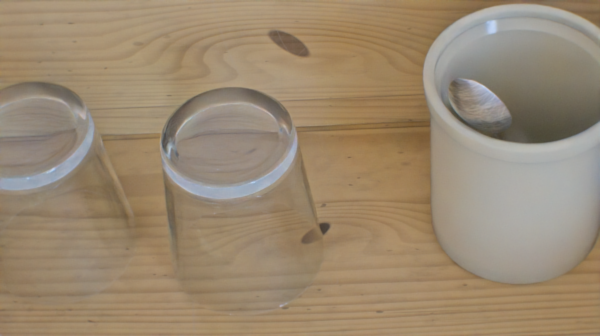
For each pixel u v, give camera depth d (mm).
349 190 701
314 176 709
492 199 608
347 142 722
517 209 608
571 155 577
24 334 658
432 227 676
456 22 624
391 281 662
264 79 700
